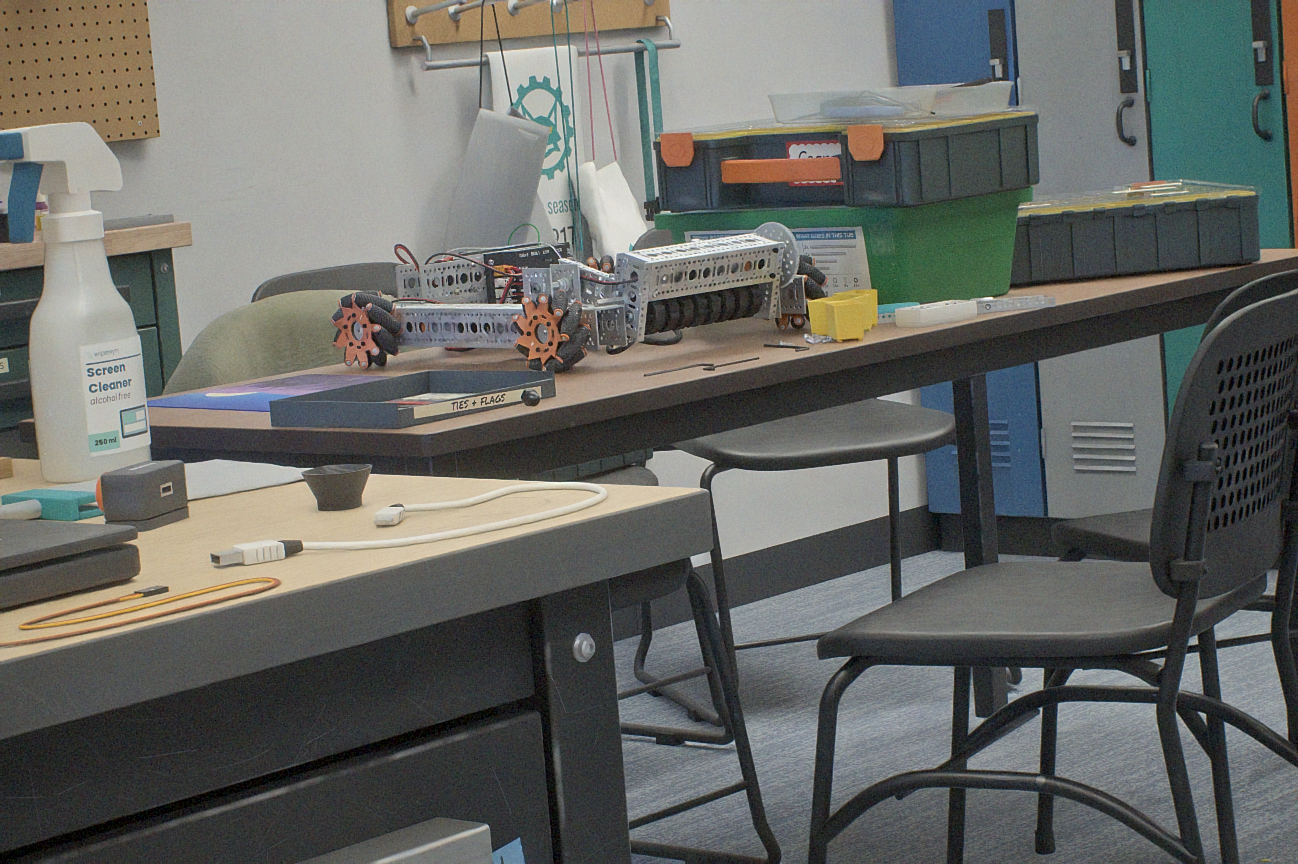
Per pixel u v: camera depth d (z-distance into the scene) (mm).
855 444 5335
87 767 1429
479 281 4188
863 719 5304
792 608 6345
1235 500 3548
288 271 5522
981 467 5088
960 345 4112
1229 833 3920
